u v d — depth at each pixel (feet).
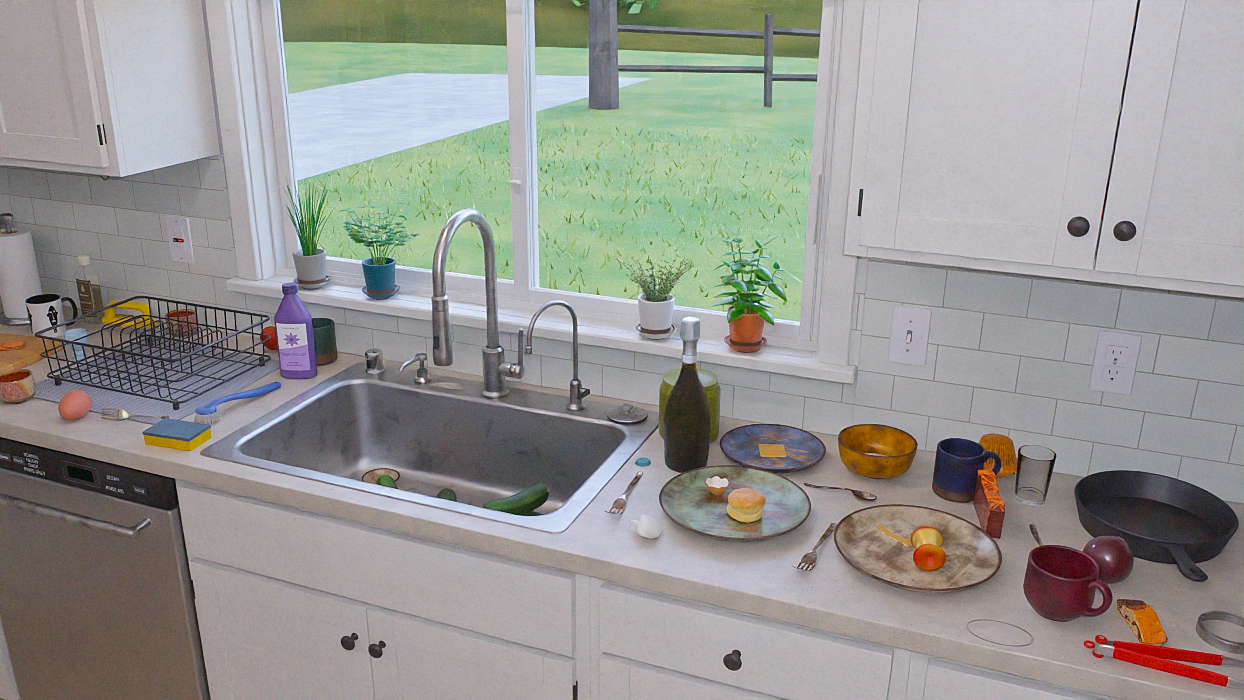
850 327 6.859
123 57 7.413
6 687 8.453
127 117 7.521
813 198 6.894
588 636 6.048
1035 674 4.943
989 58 5.093
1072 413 6.522
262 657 7.146
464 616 6.277
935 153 5.333
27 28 7.365
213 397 7.684
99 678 7.905
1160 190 4.997
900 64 5.232
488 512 6.146
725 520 6.034
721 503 6.221
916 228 5.466
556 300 7.172
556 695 6.201
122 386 7.875
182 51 7.907
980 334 6.579
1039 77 5.036
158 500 6.961
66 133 7.549
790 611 5.342
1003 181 5.253
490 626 6.224
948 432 6.866
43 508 7.183
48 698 8.262
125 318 8.990
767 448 6.888
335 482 6.471
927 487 6.490
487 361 7.648
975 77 5.145
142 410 7.467
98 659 7.829
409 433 8.022
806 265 7.061
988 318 6.528
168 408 7.505
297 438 7.554
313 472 6.599
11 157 7.805
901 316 6.717
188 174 8.590
